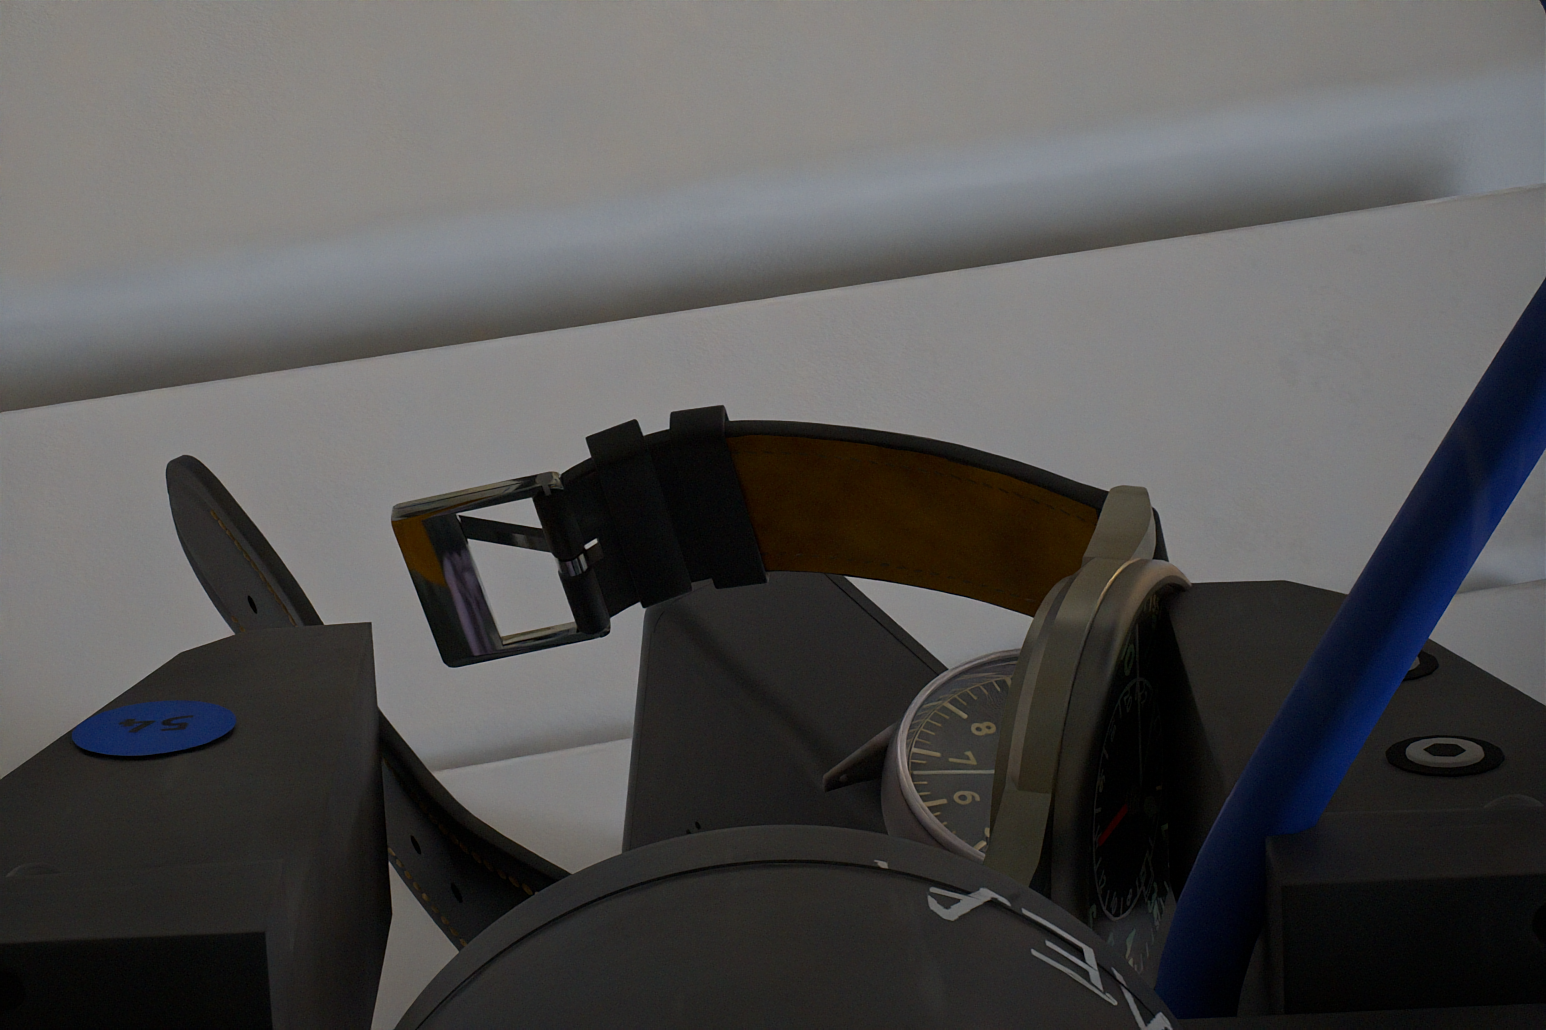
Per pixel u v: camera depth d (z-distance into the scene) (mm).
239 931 290
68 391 737
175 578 670
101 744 347
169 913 294
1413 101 789
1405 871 288
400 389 708
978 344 724
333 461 693
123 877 301
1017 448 704
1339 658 293
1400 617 291
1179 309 734
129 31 782
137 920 293
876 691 563
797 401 710
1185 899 300
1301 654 352
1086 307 733
